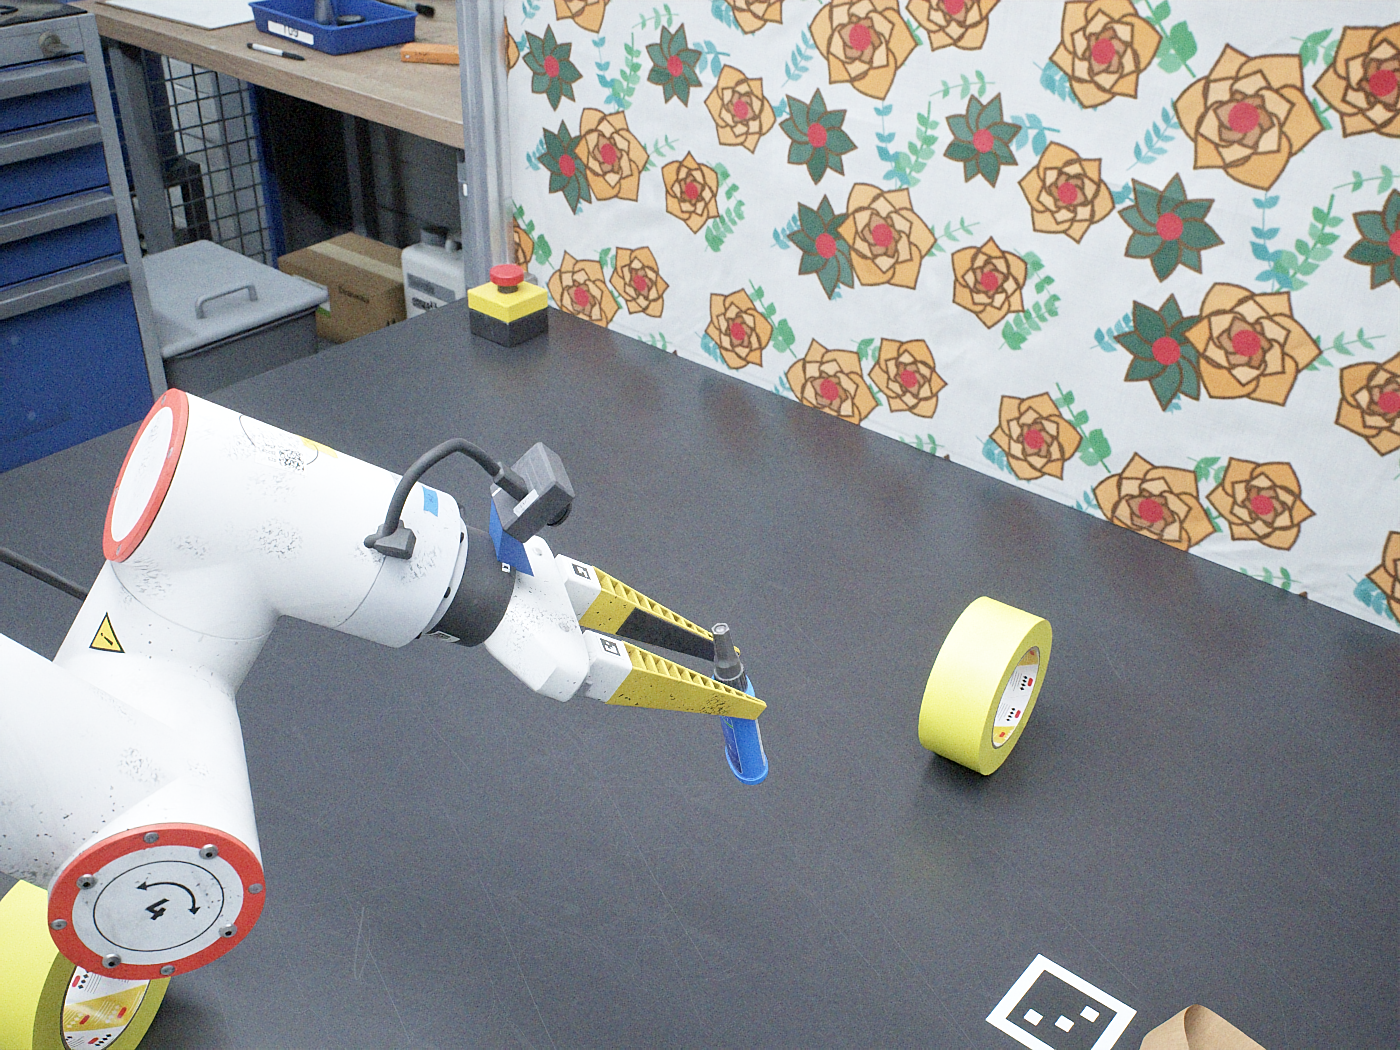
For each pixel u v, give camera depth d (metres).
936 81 1.287
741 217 1.501
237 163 3.115
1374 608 1.217
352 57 2.230
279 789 1.007
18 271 1.899
